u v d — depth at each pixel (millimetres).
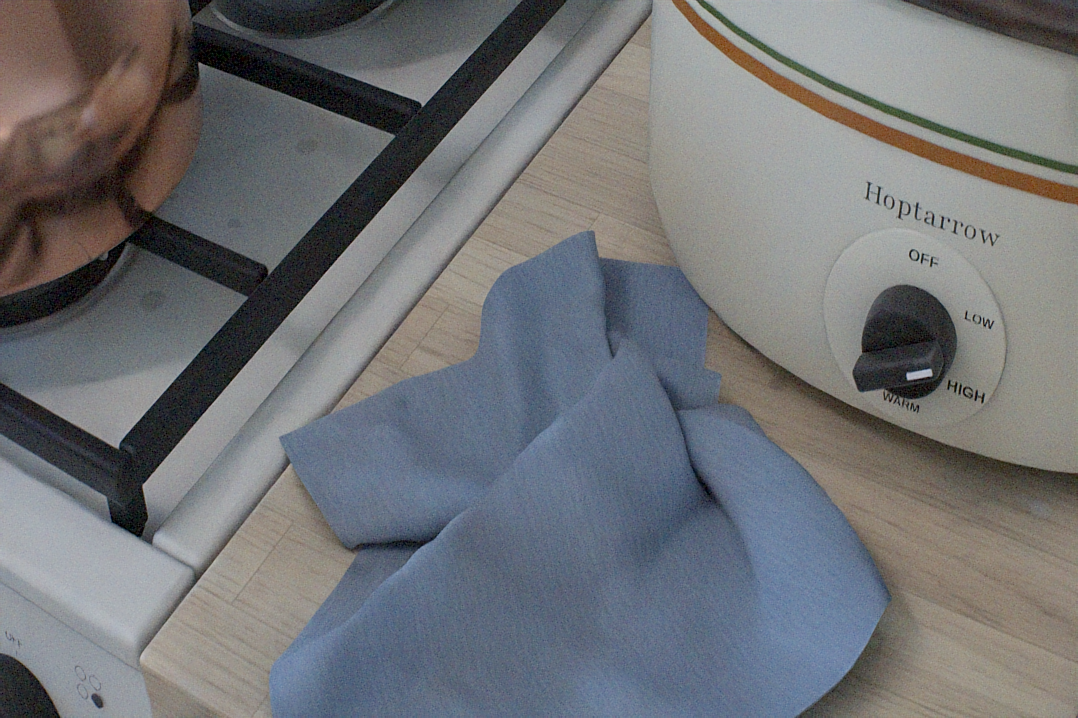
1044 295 546
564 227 723
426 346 664
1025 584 575
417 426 624
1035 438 581
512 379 623
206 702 533
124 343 681
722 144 603
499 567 557
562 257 665
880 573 579
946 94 525
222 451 620
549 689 538
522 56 850
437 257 708
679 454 586
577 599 562
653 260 707
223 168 774
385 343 673
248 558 578
